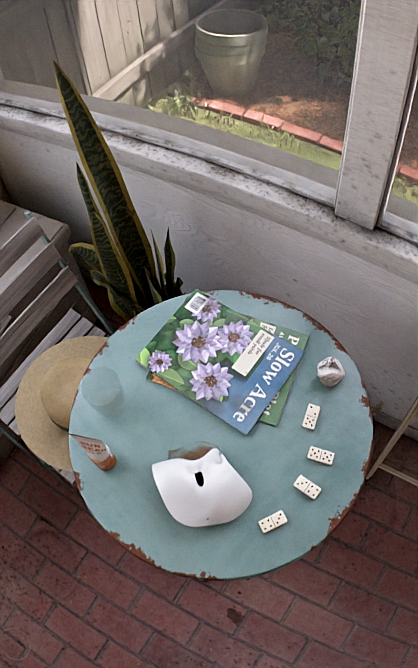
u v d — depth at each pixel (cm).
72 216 168.7
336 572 145.6
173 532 87.5
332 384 98.7
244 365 101.7
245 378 100.4
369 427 95.0
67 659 134.1
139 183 133.2
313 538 85.6
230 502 86.8
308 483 89.8
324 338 104.8
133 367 103.8
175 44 92.3
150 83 105.4
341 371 97.5
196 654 135.2
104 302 198.1
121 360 104.7
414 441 164.7
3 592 145.0
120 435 96.9
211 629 139.0
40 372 132.2
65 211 168.4
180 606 143.0
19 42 111.8
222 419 96.8
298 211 106.4
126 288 136.2
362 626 136.2
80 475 93.2
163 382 101.3
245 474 92.1
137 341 106.7
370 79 73.6
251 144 106.6
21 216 153.2
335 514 87.4
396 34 63.8
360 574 144.6
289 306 108.9
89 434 97.2
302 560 148.5
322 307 135.2
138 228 131.0
